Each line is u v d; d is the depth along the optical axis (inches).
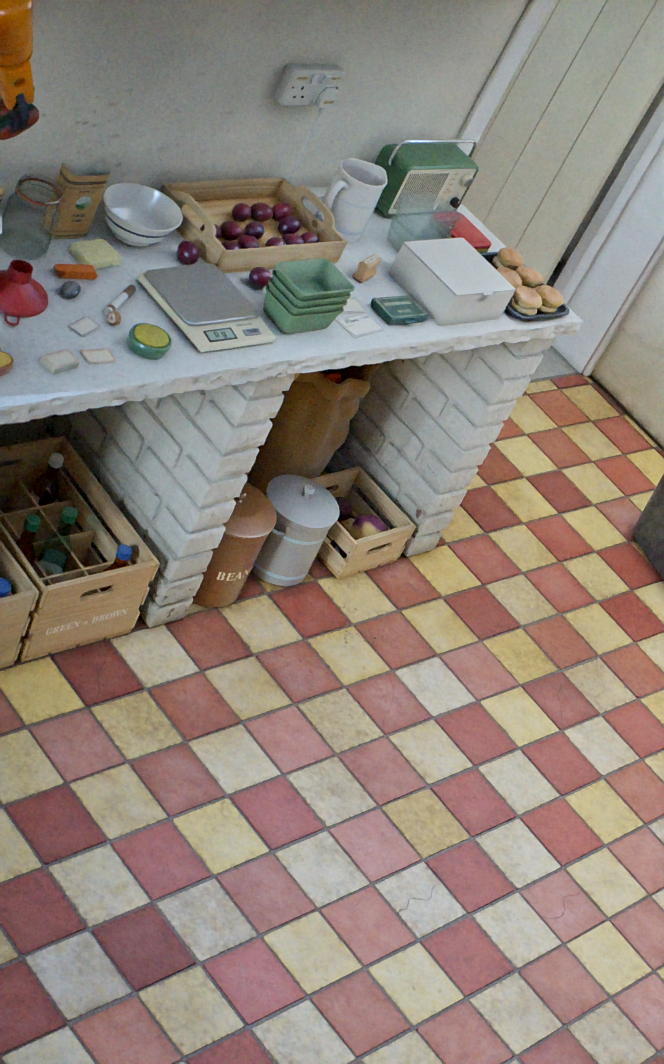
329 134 140.57
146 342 114.66
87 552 140.88
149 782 130.05
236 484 134.11
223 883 127.05
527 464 188.91
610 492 193.58
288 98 131.07
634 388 206.38
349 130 142.05
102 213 125.34
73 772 126.62
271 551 151.05
